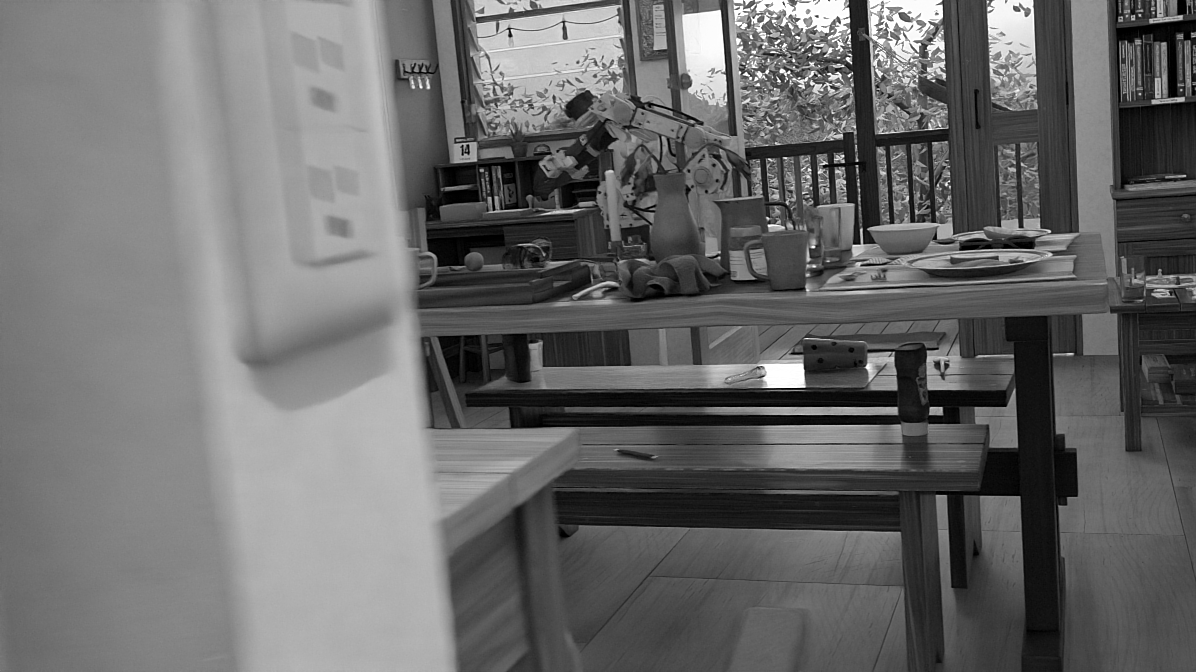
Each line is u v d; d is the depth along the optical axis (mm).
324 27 338
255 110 310
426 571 398
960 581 2790
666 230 2619
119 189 303
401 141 5544
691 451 2396
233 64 305
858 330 6222
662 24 5493
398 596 382
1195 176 4868
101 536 323
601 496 2505
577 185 5750
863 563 3002
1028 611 2388
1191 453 3645
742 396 2892
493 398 3147
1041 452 2330
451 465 783
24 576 335
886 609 2713
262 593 320
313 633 340
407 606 387
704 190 2804
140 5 292
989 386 2709
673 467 2294
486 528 719
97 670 332
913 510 2186
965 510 2785
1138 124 4906
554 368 3384
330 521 349
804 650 403
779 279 2263
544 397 3091
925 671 2217
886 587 2838
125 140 300
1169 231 4574
